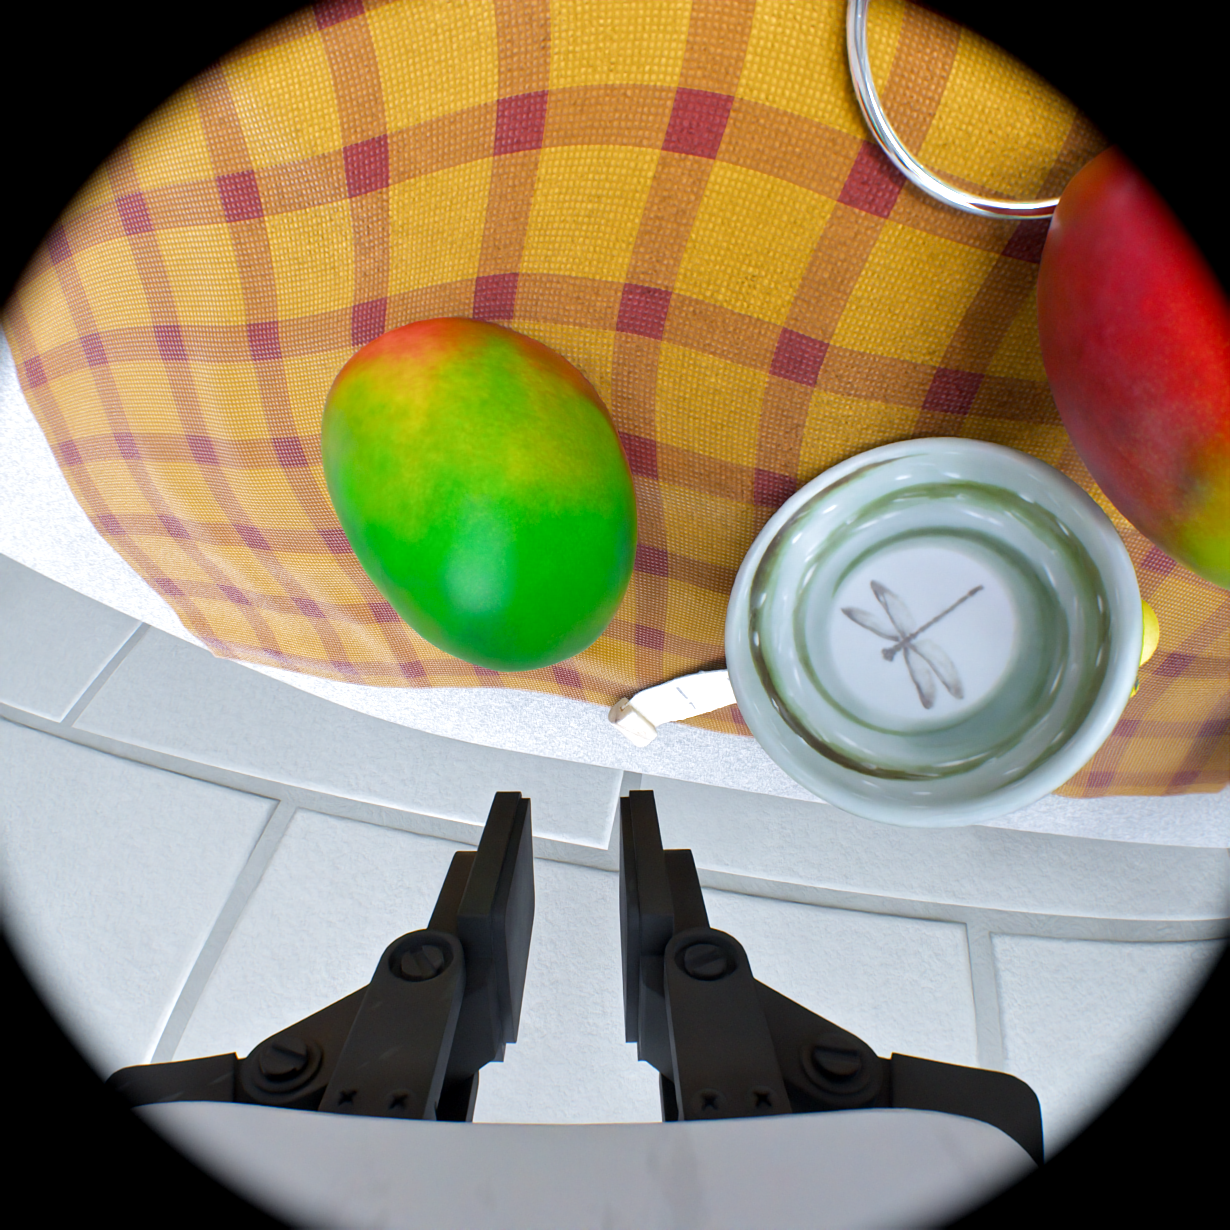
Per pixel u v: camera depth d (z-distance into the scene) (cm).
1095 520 12.0
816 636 16.6
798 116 11.0
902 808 13.0
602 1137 5.2
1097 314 8.4
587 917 34.3
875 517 16.2
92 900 33.5
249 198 13.8
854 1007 30.8
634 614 22.8
